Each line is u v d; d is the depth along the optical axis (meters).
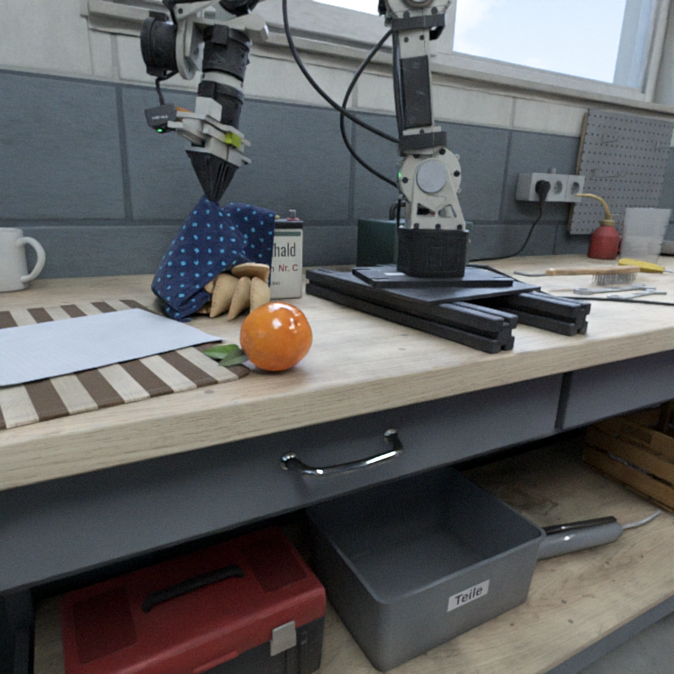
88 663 0.705
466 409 0.636
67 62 0.874
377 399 0.489
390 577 1.123
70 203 0.929
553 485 1.509
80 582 1.128
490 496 1.149
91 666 0.702
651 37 1.690
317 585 0.860
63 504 0.427
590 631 1.001
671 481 1.377
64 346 0.534
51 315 0.662
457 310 0.593
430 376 0.515
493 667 0.918
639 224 1.725
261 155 1.074
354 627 0.954
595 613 1.045
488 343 0.561
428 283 0.690
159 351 0.522
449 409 0.621
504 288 0.704
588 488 1.498
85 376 0.453
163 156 0.984
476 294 0.655
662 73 1.726
